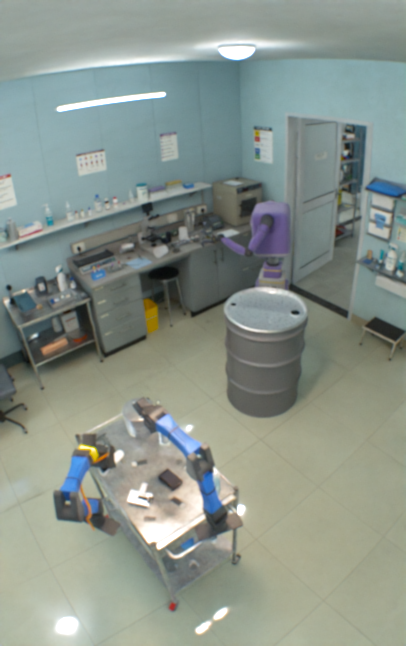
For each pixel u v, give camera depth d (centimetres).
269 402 304.3
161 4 95.8
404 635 154.0
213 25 141.6
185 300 443.5
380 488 243.6
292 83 363.3
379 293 378.6
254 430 302.7
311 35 167.1
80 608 182.9
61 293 351.6
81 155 346.8
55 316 381.2
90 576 202.2
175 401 335.6
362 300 399.9
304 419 308.1
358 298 403.5
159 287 468.9
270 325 277.8
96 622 175.8
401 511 224.6
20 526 230.4
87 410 329.6
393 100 286.5
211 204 468.1
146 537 147.2
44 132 315.7
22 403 324.1
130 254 393.8
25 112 297.2
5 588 188.9
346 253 573.3
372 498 237.8
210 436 300.3
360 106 315.2
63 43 144.5
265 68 381.3
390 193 308.5
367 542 209.8
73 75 308.0
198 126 412.2
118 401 338.2
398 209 327.4
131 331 391.9
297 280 502.8
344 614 171.4
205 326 430.4
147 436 195.2
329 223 516.8
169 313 426.5
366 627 162.2
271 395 300.4
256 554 213.6
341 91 323.7
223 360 379.5
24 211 334.4
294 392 315.4
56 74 298.3
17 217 332.4
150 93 361.7
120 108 350.1
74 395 346.2
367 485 247.6
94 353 398.9
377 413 304.9
